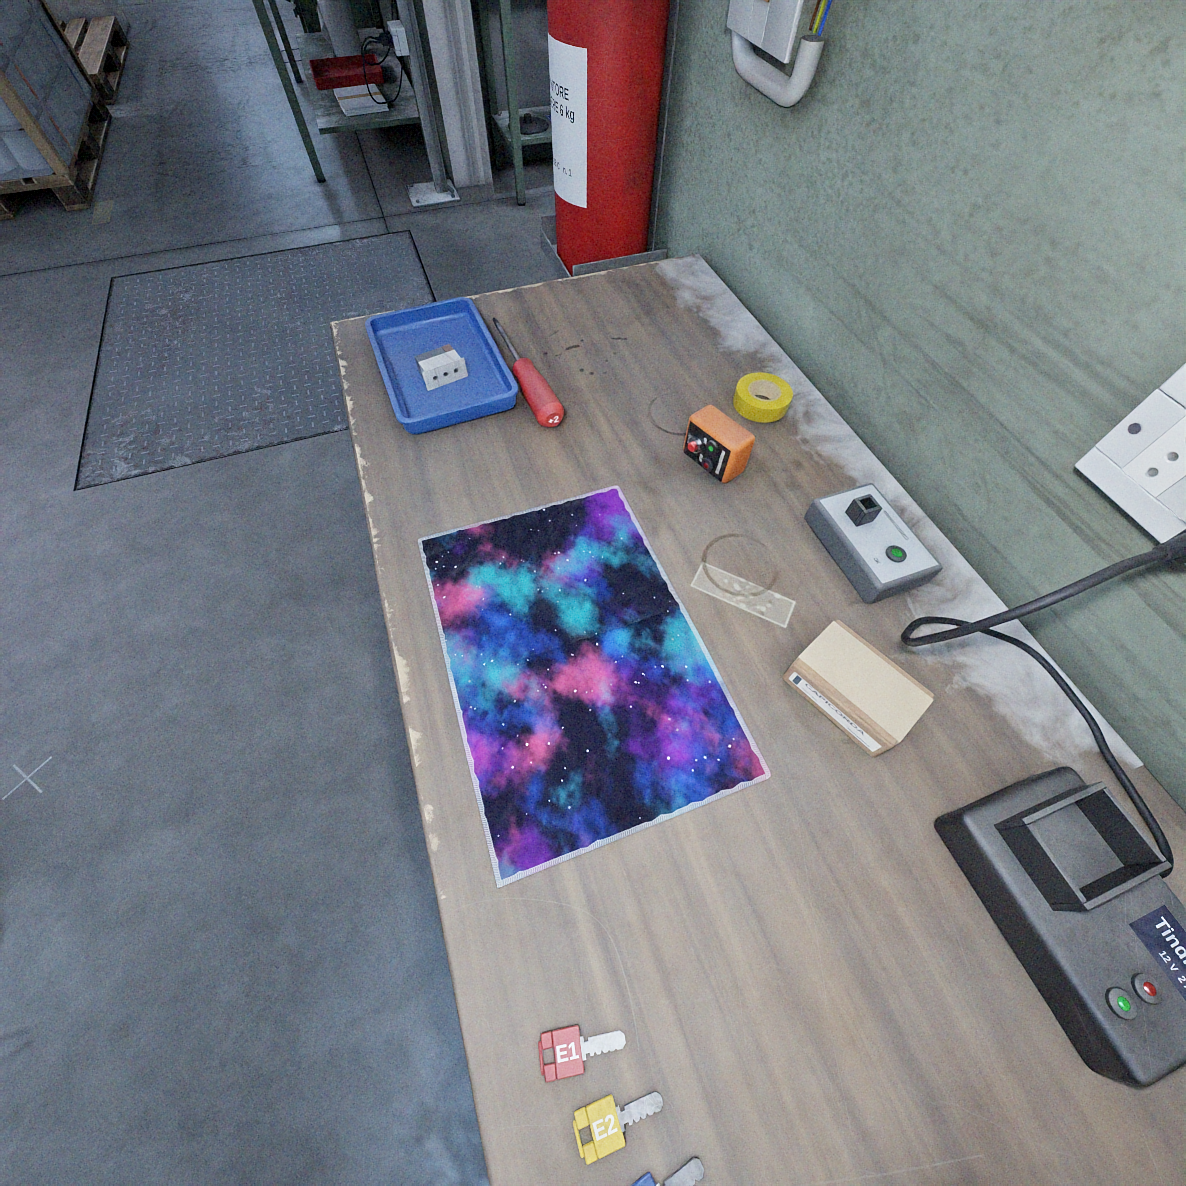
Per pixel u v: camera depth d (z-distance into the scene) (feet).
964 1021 1.104
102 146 9.814
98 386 6.483
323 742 4.301
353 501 5.601
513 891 1.214
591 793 1.323
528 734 1.396
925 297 1.623
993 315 1.452
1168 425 1.031
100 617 4.858
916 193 1.556
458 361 2.051
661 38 2.297
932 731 1.418
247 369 6.684
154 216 8.614
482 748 1.376
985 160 1.361
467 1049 1.072
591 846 1.261
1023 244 1.335
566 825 1.284
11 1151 3.072
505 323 2.329
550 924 1.182
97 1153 3.073
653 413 2.044
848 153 1.731
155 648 4.707
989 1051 1.080
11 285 7.559
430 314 2.277
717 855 1.258
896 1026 1.098
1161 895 1.112
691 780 1.342
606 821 1.290
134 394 6.418
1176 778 1.355
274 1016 3.403
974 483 1.647
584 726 1.409
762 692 1.468
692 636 1.550
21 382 6.499
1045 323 1.339
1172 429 1.027
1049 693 1.478
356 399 2.063
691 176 2.585
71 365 6.675
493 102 8.816
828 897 1.216
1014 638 1.541
